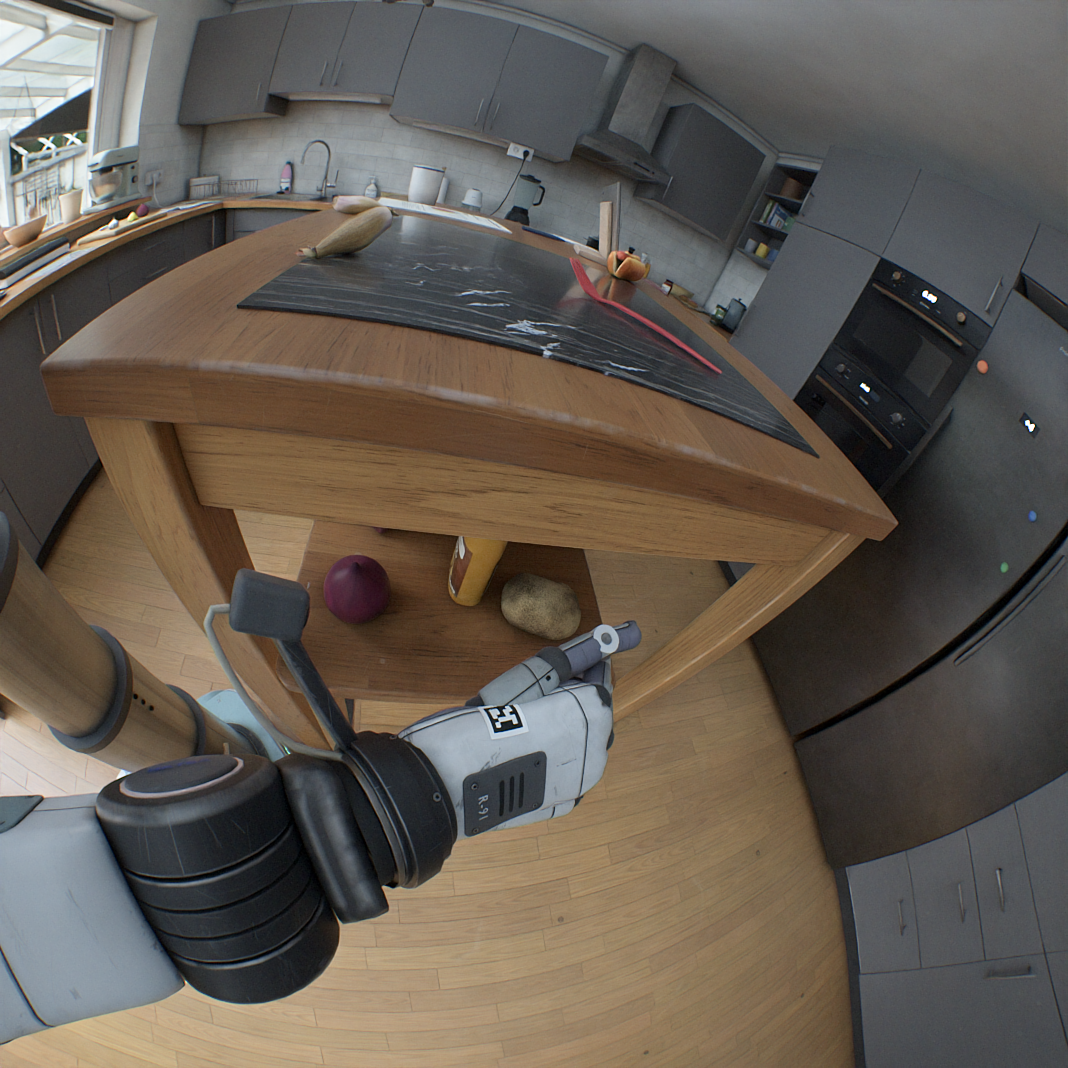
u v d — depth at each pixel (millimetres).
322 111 1370
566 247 784
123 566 860
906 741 719
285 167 1556
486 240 464
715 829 933
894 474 936
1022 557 441
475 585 377
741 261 2305
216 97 871
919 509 835
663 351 296
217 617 257
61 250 482
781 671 1315
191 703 392
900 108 417
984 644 518
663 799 982
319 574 373
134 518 166
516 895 705
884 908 482
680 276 2554
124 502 155
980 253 440
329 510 212
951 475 716
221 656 91
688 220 1990
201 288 150
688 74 1278
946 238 562
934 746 609
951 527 712
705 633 486
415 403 140
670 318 465
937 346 734
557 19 1081
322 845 86
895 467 951
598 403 175
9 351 341
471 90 1296
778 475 205
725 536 292
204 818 57
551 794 148
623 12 836
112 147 577
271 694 404
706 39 815
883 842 633
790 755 1191
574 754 153
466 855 751
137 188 861
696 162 1651
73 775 399
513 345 187
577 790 156
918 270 735
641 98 1406
